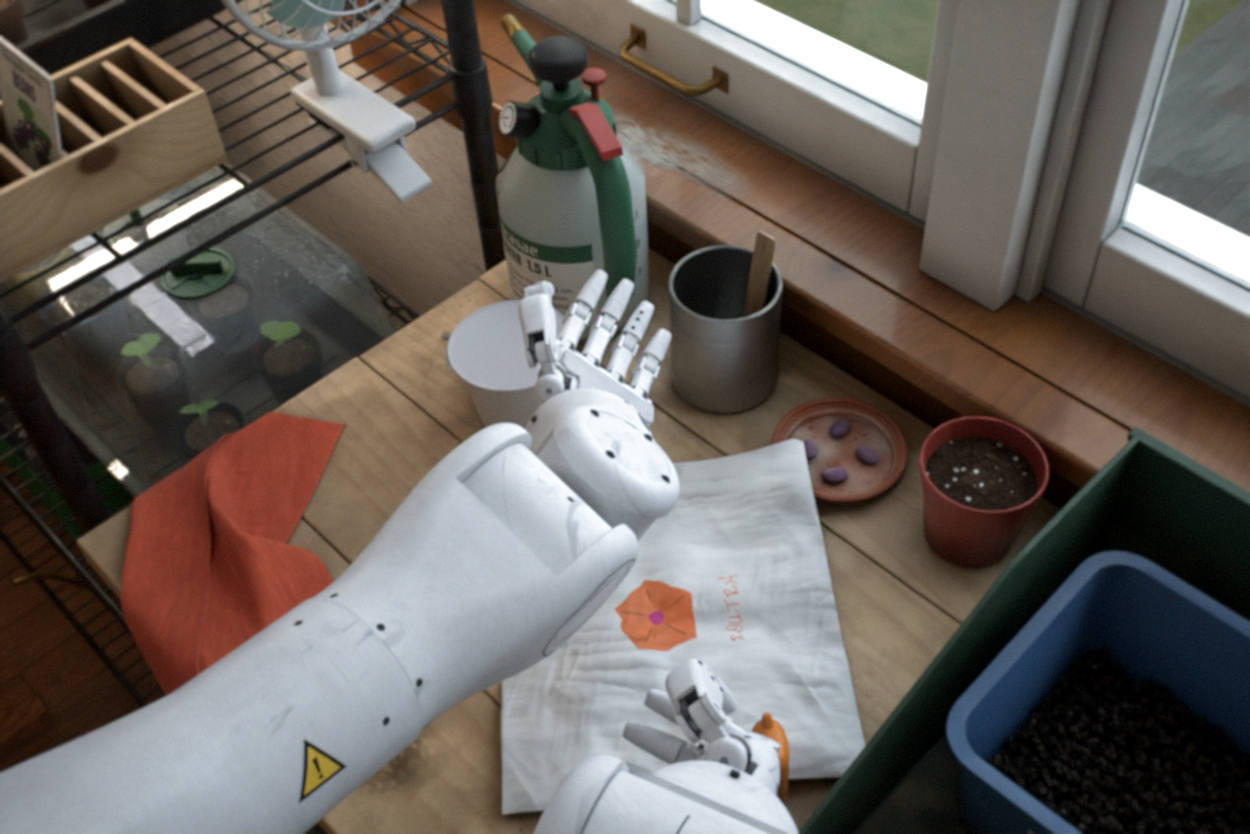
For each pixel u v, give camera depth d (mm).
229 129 1858
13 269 933
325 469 1021
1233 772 798
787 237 1063
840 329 1009
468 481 651
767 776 578
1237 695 794
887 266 1036
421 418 1053
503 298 1142
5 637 1889
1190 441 906
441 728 870
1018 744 819
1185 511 817
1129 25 834
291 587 942
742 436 1026
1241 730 805
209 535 971
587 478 694
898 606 918
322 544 974
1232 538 801
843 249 1051
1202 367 941
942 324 991
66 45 1055
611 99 1199
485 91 1098
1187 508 814
